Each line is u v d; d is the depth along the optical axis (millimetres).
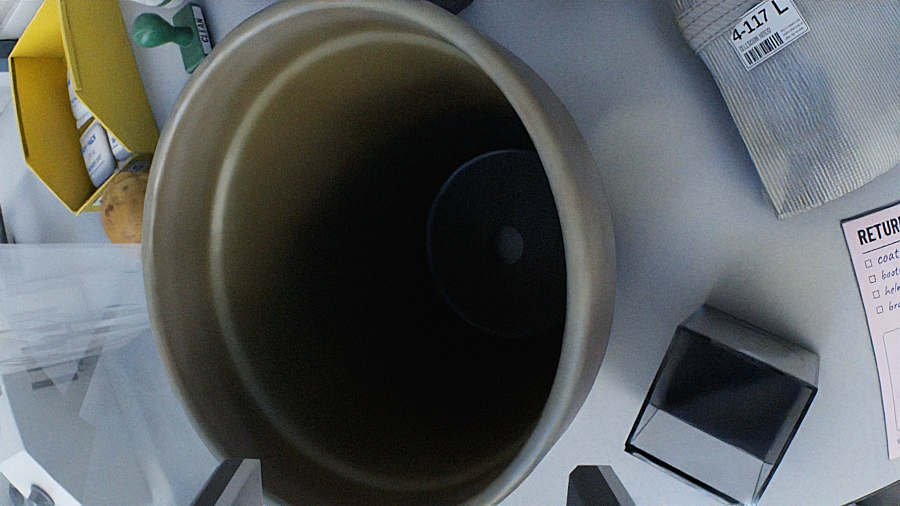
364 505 319
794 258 382
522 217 456
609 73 426
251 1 581
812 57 328
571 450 469
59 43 718
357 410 393
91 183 724
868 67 320
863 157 320
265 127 366
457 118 411
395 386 418
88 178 723
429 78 351
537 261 454
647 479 443
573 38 436
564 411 240
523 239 456
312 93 358
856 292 364
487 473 294
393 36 305
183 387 352
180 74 639
